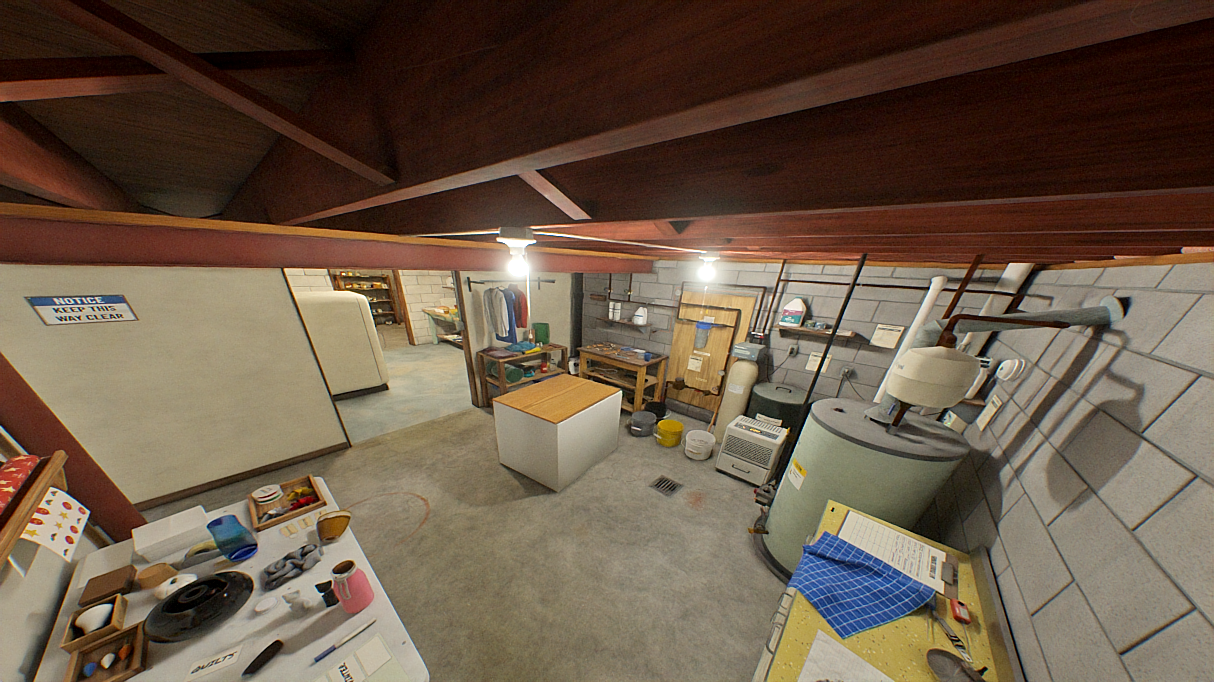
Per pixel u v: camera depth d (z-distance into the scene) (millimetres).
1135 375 812
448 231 1216
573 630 1447
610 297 3754
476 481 2388
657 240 1564
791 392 2580
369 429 3035
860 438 1311
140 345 1784
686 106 200
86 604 917
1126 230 562
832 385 2574
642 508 2192
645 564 1782
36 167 619
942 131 395
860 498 1373
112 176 1387
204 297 1891
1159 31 297
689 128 226
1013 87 354
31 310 1523
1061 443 960
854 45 148
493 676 1275
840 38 150
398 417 3283
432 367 4814
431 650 1351
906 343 1947
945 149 398
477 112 322
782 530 1725
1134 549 631
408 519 2017
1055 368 1165
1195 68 292
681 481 2486
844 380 2515
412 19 341
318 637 879
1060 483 893
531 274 3486
